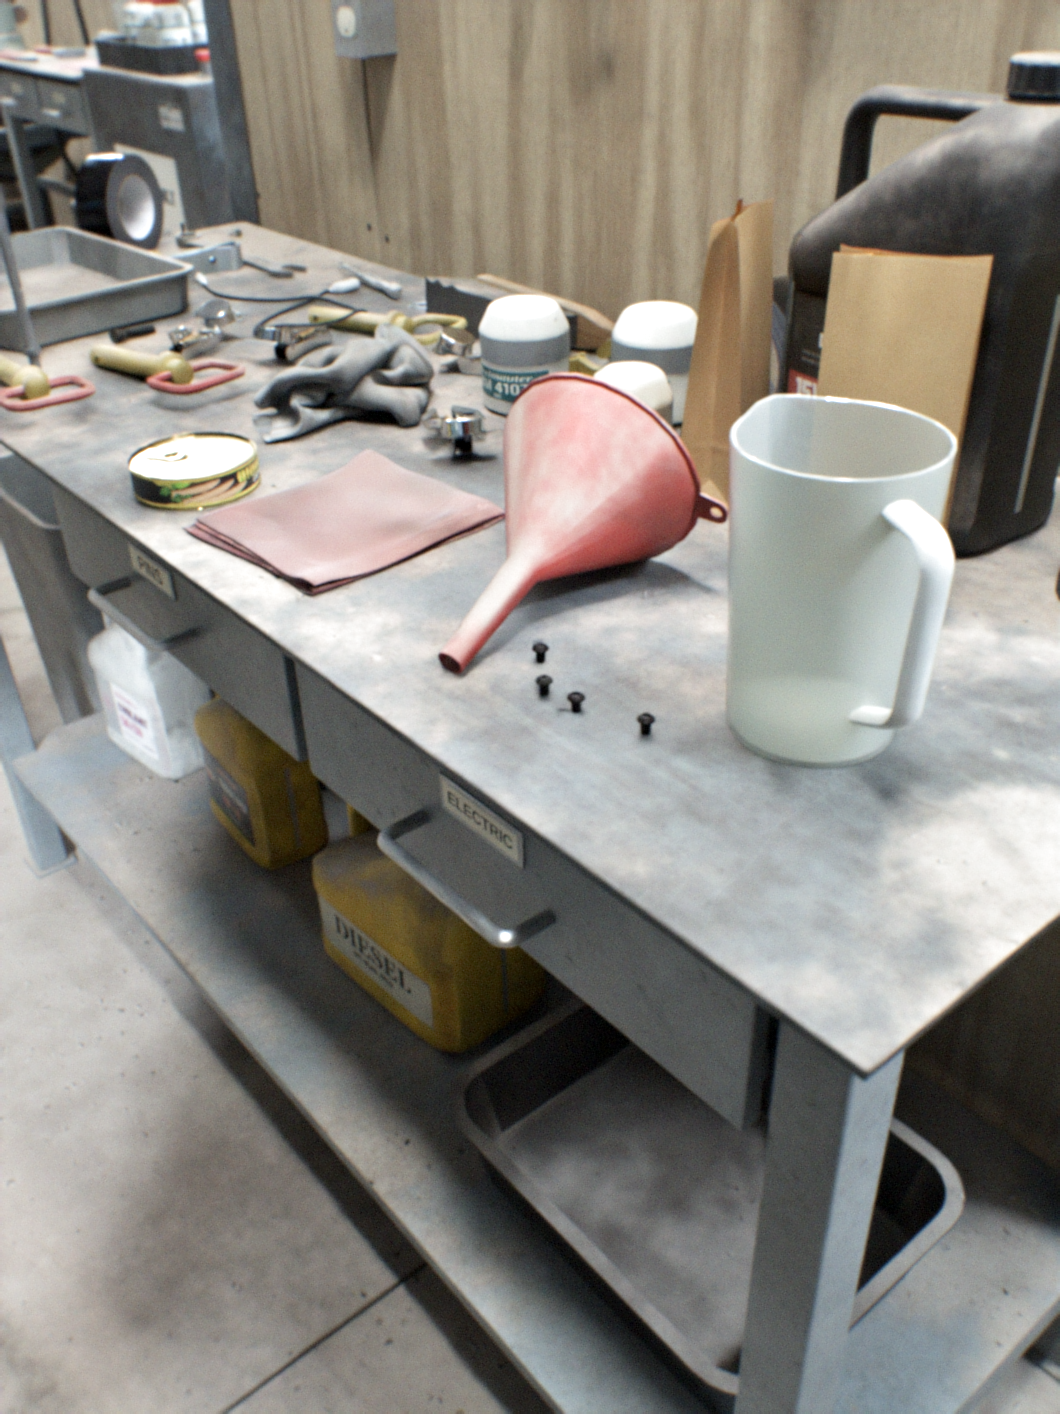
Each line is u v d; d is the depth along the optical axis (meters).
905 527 0.574
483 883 0.809
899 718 0.615
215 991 1.486
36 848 1.988
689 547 0.909
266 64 1.667
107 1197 1.509
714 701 0.737
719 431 0.924
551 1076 1.320
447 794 0.797
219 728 1.589
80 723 1.979
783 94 1.069
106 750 1.914
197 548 0.929
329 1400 1.298
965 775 0.670
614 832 0.638
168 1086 1.648
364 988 1.473
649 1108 1.324
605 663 0.776
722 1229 1.203
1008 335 0.791
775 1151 0.653
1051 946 1.189
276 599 0.858
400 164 1.522
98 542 1.166
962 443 0.838
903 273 0.764
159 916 1.599
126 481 1.039
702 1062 0.684
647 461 0.788
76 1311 1.388
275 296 1.508
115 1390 1.313
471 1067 1.253
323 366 1.166
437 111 1.431
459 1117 1.202
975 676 0.753
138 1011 1.760
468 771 0.685
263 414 1.158
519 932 0.738
